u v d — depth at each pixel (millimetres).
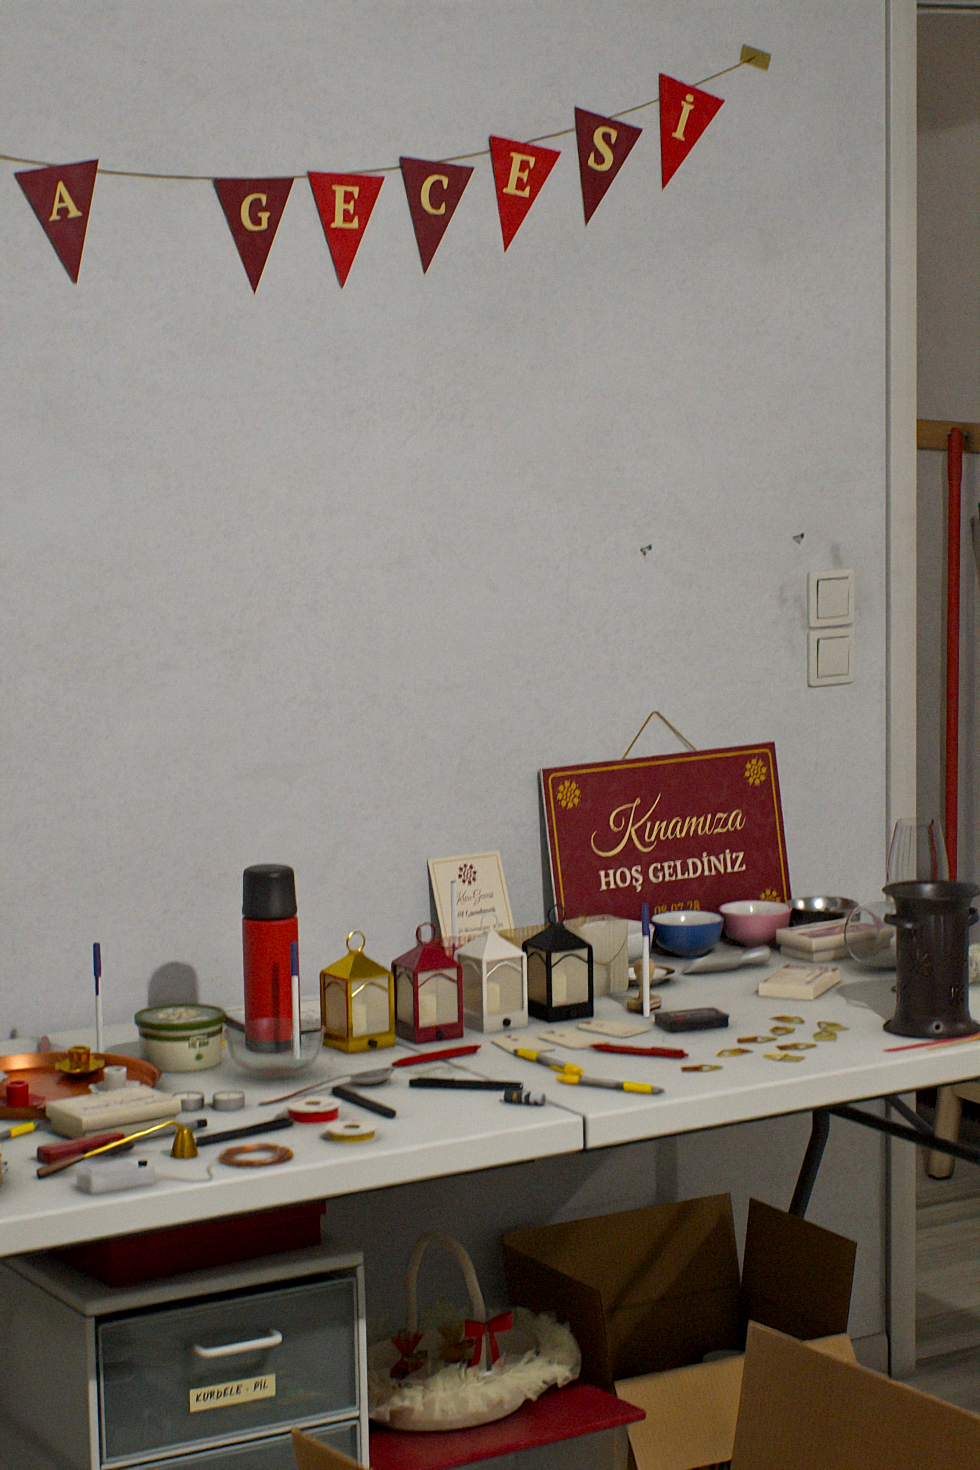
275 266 4527
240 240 4490
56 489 4403
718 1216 4992
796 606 5034
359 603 4653
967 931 4360
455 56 4630
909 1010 4361
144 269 4430
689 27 4818
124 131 4393
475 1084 4127
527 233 4721
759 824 5001
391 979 4334
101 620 4457
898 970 4374
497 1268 4899
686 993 4615
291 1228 4108
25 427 4370
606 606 4861
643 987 4475
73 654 4442
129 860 4519
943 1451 2705
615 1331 4904
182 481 4494
